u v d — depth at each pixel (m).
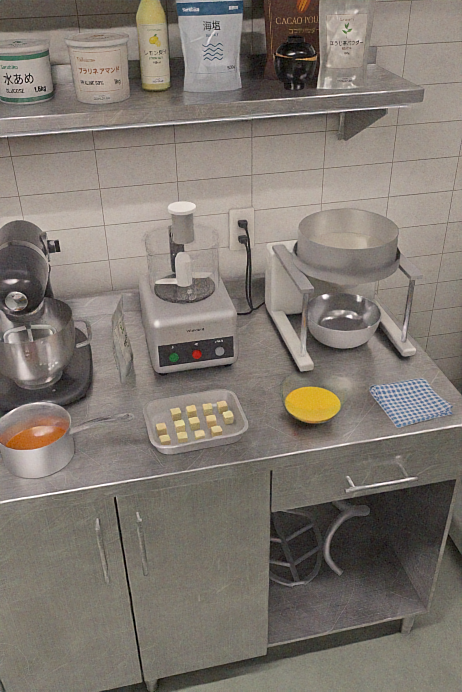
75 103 1.409
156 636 1.650
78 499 1.338
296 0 1.480
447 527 1.709
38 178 1.676
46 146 1.639
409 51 1.711
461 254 2.083
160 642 1.667
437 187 1.939
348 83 1.479
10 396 1.519
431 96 1.788
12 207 1.701
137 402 1.552
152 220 1.801
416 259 2.056
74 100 1.431
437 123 1.833
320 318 1.800
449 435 1.477
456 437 1.486
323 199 1.879
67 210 1.736
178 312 1.564
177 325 1.550
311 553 2.049
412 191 1.928
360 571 2.006
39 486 1.332
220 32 1.422
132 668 1.699
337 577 1.990
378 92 1.460
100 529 1.356
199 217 1.826
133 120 1.378
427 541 1.823
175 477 1.364
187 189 1.777
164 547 1.486
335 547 2.082
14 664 1.588
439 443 1.502
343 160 1.830
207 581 1.581
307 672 1.895
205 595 1.607
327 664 1.914
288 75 1.441
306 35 1.519
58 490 1.323
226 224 1.855
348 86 1.484
